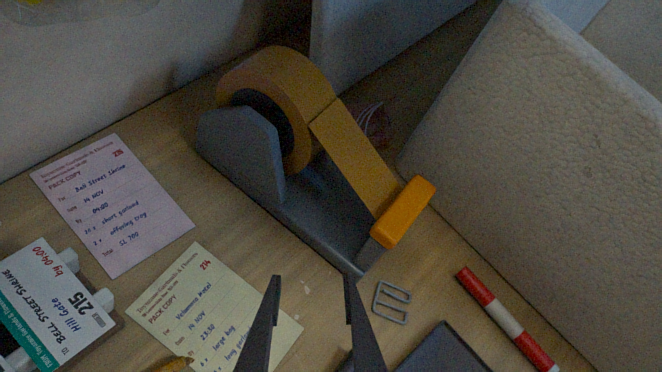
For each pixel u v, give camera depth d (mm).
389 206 509
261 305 245
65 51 460
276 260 549
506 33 473
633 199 465
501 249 594
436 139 583
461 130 555
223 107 546
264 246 553
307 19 757
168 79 605
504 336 577
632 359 545
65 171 533
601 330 554
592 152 470
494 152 540
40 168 530
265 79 486
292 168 539
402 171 642
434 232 622
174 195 555
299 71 499
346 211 576
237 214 564
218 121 527
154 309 489
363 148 521
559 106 471
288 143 519
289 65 499
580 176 489
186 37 574
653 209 458
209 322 496
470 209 597
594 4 708
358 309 241
